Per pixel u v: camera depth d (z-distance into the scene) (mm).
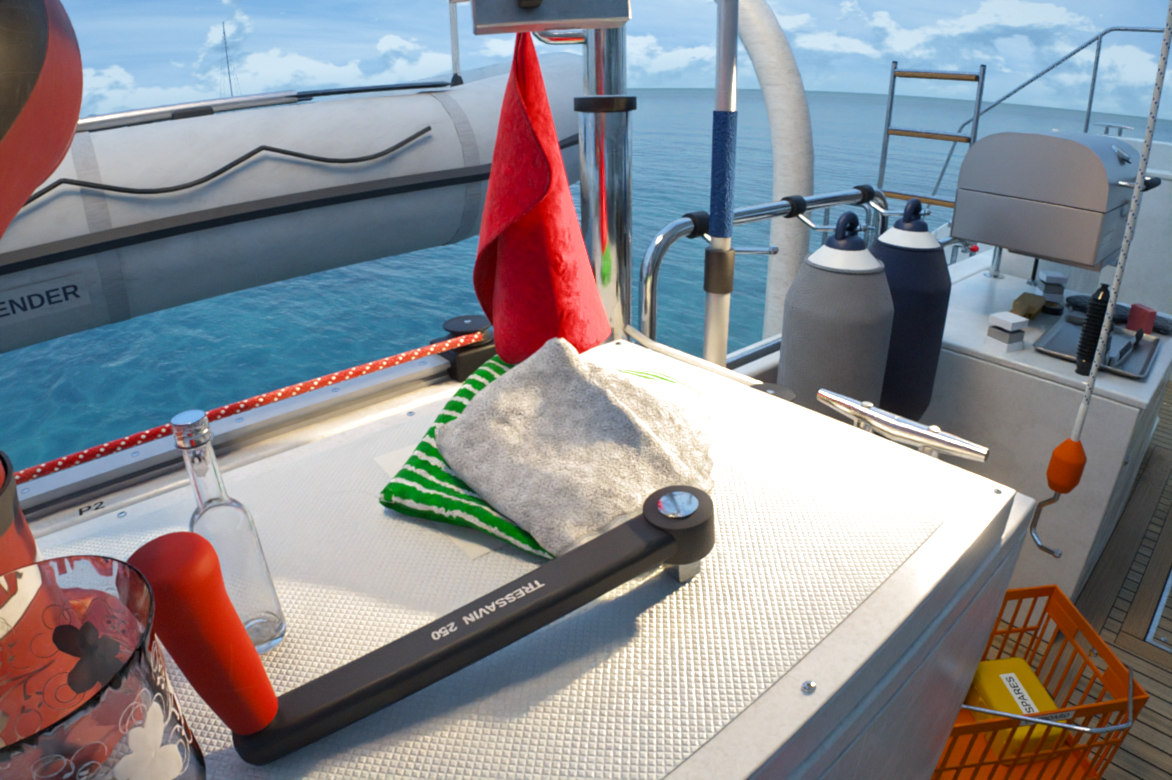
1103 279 2797
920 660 427
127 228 1165
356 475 533
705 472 485
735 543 447
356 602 399
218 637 251
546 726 317
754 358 1177
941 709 571
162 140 1231
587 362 524
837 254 1055
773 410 627
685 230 958
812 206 1153
